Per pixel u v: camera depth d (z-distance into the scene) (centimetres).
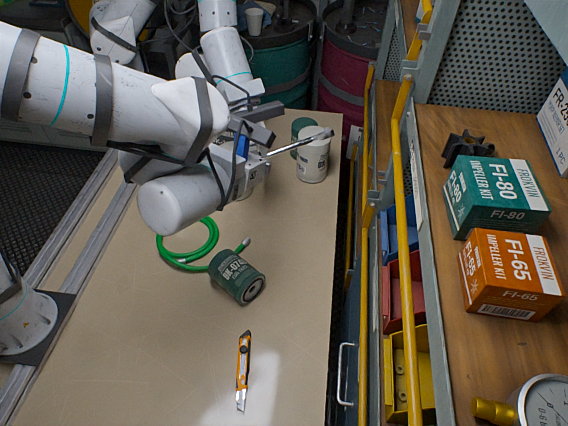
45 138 240.6
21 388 85.4
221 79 89.1
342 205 220.6
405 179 96.9
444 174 65.3
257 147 101.6
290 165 140.0
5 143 257.8
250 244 116.6
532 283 44.0
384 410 74.5
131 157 65.6
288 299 104.7
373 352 85.0
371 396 81.2
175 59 186.6
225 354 94.6
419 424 43.6
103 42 108.0
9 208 224.2
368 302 98.8
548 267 45.5
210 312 101.8
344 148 199.1
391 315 87.0
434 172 65.6
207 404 87.1
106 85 48.8
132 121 52.7
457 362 44.5
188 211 65.1
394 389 76.6
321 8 204.9
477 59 72.8
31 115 46.5
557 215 59.6
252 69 172.3
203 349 95.4
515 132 73.2
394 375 78.4
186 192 65.0
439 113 76.9
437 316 47.3
